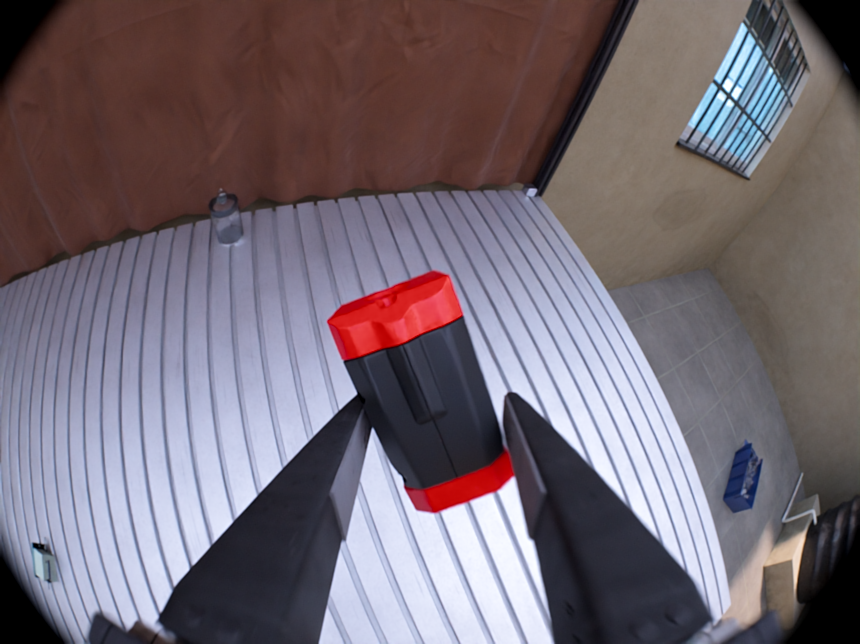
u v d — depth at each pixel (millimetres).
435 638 344
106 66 278
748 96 904
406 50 523
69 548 233
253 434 461
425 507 125
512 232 824
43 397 348
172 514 356
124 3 204
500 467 124
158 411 432
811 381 1627
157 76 370
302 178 702
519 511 478
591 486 79
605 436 577
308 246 671
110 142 401
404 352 104
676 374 1840
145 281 543
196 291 561
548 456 95
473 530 451
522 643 356
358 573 385
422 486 118
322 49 473
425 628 352
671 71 714
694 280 2492
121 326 482
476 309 672
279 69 469
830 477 1196
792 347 1855
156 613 249
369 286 649
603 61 577
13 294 404
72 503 285
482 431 117
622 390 642
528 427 112
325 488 84
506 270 748
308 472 89
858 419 997
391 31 487
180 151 519
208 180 591
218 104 468
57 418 345
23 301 411
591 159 1008
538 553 79
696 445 1578
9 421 280
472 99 677
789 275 1826
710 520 499
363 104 612
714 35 562
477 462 118
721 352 2083
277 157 627
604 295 781
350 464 103
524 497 97
